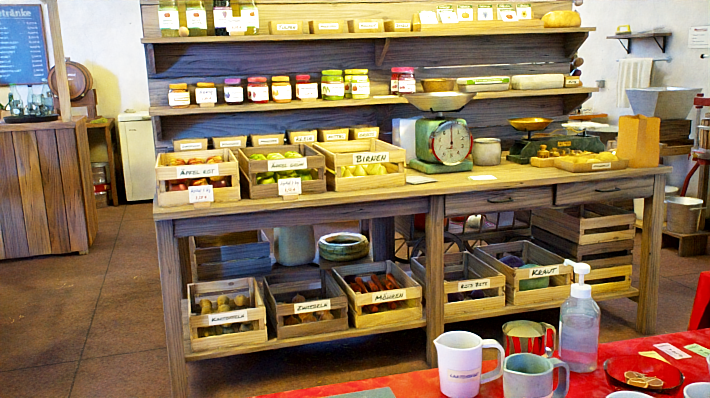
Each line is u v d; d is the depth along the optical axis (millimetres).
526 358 1035
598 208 3264
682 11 4804
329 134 3003
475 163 3074
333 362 2875
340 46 3157
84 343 3169
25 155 4433
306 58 3124
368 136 3057
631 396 969
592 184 2810
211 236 3745
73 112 6575
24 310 3632
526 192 2731
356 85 3000
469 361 1061
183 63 2979
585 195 2812
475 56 3355
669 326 3138
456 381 1070
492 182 2658
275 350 3013
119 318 3465
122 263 4426
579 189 2798
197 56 2989
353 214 2561
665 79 5027
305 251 3643
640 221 4761
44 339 3234
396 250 4179
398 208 2607
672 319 3217
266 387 2677
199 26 2832
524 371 1040
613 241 3014
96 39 6500
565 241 3053
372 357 2910
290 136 2971
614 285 3058
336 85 2965
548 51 3461
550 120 3107
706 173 4607
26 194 4483
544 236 3226
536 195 2747
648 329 3049
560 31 3237
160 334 3240
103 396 2655
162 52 2945
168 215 2325
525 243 3309
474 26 3152
